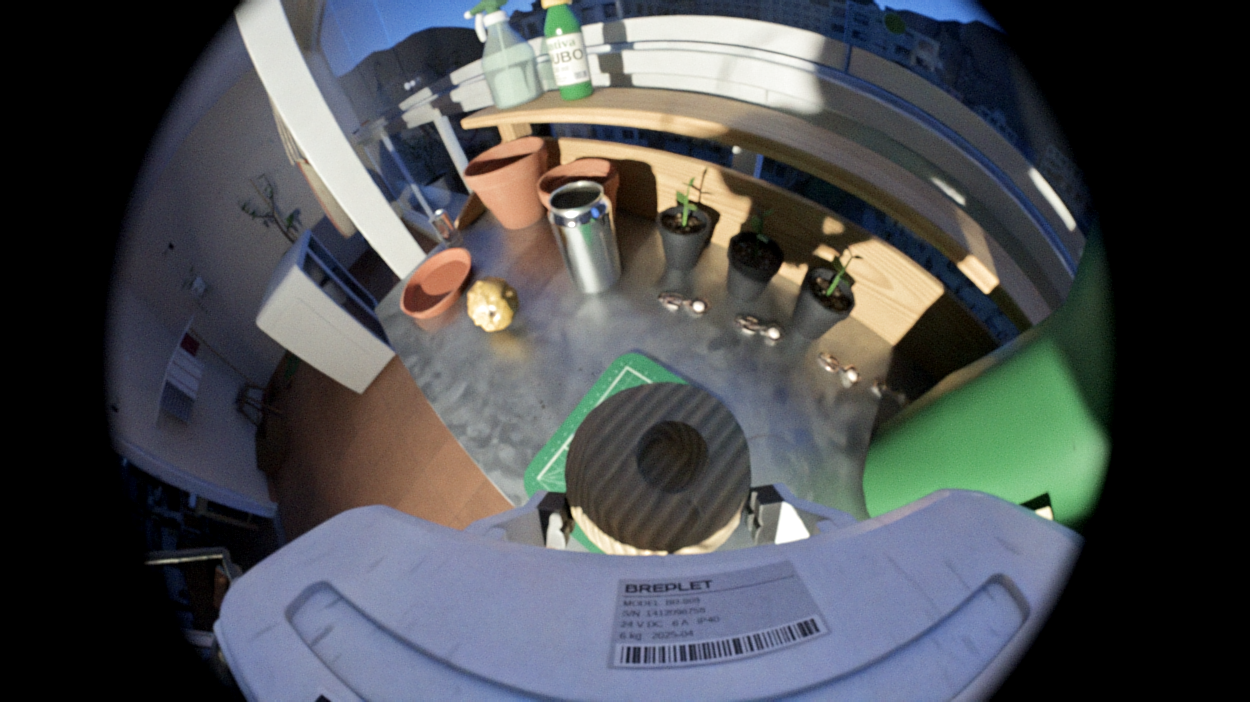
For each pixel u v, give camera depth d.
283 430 1.379
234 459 0.823
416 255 0.544
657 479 0.095
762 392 0.260
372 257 2.259
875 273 0.221
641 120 0.215
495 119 0.317
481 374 0.316
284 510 1.042
